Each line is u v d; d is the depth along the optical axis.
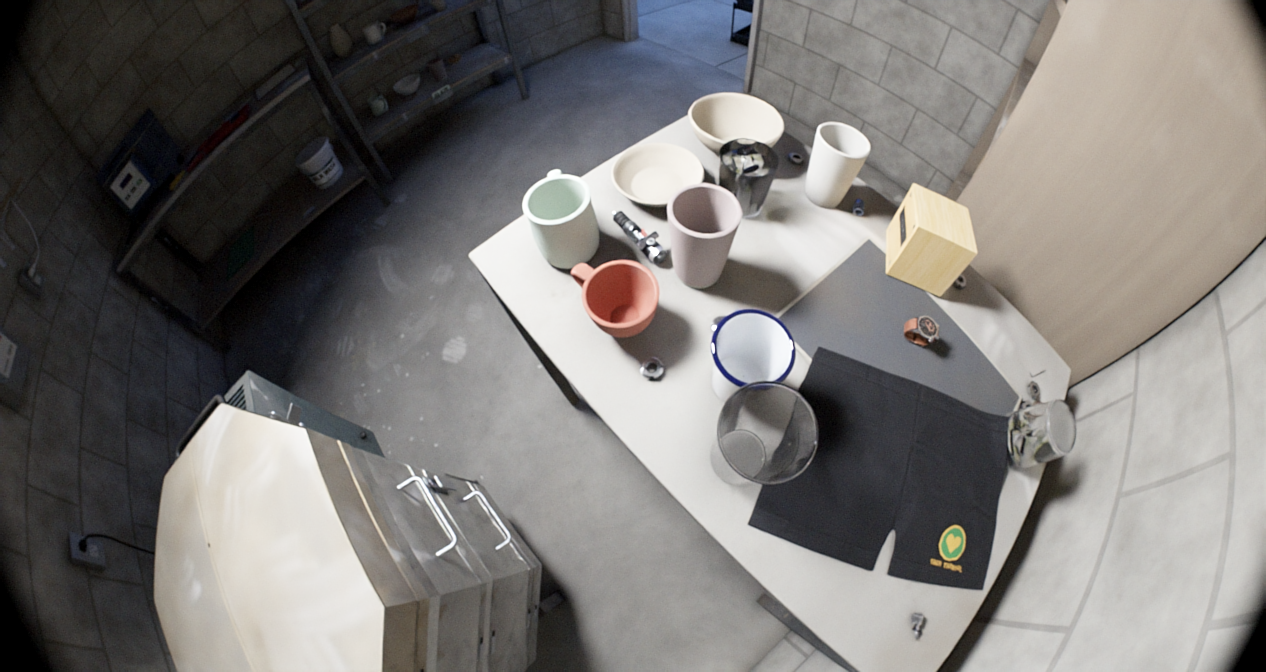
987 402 0.398
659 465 0.407
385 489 0.460
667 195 0.582
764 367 0.428
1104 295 0.357
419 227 1.590
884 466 0.380
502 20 1.586
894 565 0.326
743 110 0.624
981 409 0.395
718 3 2.733
